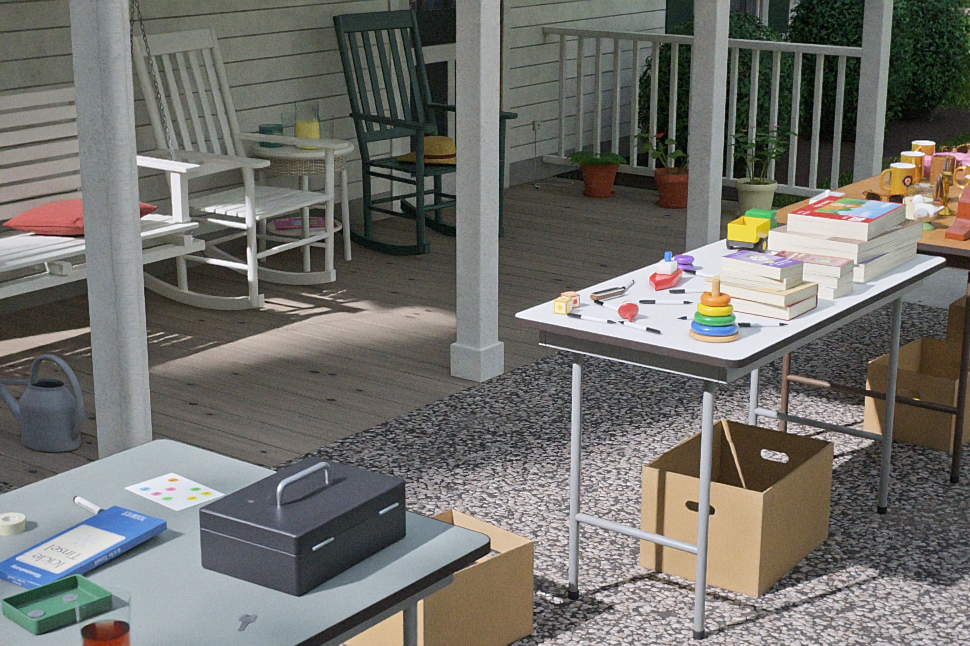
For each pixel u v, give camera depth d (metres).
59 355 6.037
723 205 8.834
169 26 7.064
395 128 7.821
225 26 7.332
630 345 3.627
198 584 2.440
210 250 7.275
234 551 2.447
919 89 11.655
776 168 9.931
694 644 3.790
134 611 2.350
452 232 8.043
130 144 4.165
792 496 4.126
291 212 7.888
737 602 4.004
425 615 3.556
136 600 2.385
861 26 10.569
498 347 5.785
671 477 4.097
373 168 8.332
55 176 6.700
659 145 9.935
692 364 3.599
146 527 2.579
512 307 6.733
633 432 5.229
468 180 5.590
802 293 3.831
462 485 4.770
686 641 3.805
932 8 11.511
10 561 2.478
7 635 2.274
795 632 3.852
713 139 6.851
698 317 3.619
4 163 6.073
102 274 4.321
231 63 7.400
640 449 5.075
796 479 4.131
